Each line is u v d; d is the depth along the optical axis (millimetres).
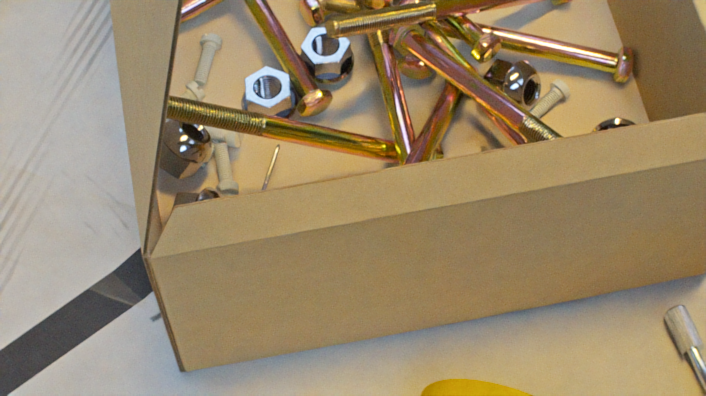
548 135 553
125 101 514
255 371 586
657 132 504
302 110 632
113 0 535
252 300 540
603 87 648
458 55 623
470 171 500
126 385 583
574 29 664
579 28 664
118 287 605
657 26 600
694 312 598
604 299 602
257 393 581
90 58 664
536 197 513
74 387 582
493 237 533
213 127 569
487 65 655
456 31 631
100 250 614
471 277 559
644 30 620
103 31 672
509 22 666
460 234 526
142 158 475
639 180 517
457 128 638
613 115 640
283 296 542
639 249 567
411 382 583
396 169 495
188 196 601
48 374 585
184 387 582
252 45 662
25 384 582
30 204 625
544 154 501
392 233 515
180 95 650
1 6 681
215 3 660
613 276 584
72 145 641
